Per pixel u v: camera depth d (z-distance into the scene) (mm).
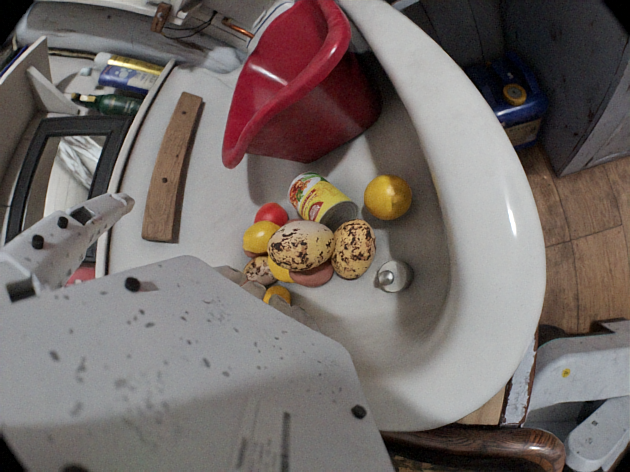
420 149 228
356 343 199
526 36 185
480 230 75
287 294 388
